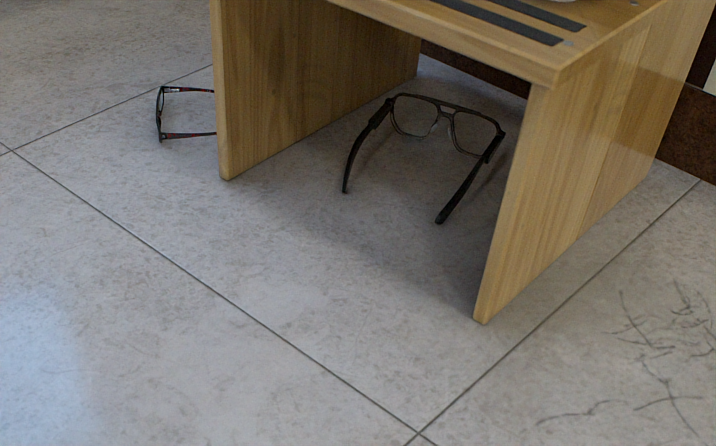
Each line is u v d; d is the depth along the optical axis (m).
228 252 0.771
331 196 0.840
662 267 0.790
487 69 1.014
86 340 0.684
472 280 0.761
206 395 0.650
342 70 0.897
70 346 0.679
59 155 0.869
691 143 0.885
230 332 0.699
